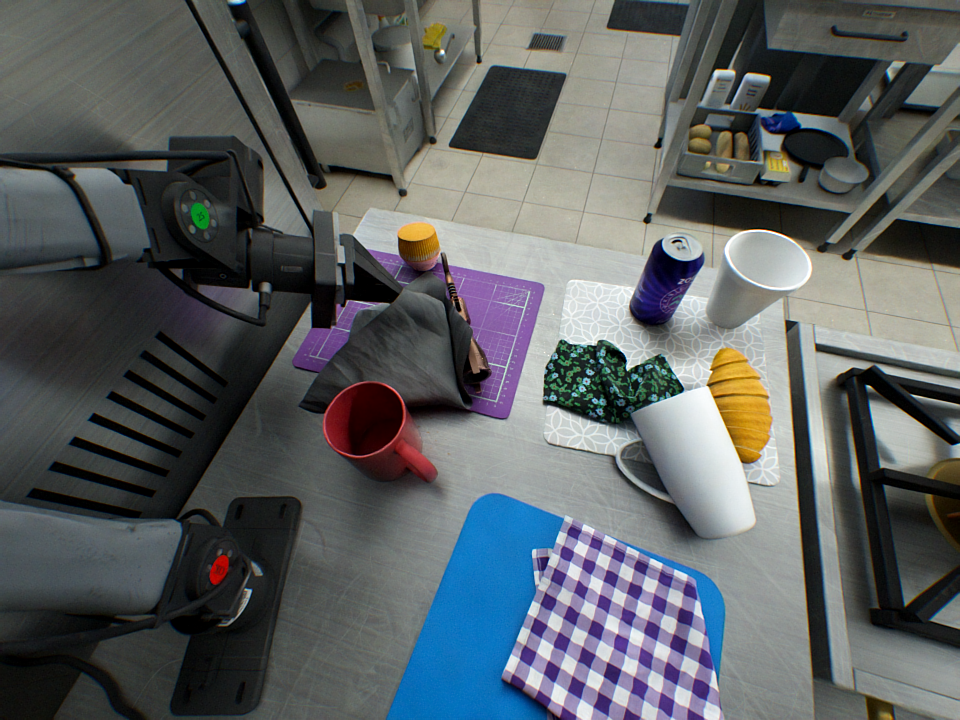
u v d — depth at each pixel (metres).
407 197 2.052
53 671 0.575
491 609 0.400
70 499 0.382
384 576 0.419
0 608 0.197
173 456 0.480
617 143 2.225
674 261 0.459
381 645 0.390
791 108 2.134
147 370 0.426
